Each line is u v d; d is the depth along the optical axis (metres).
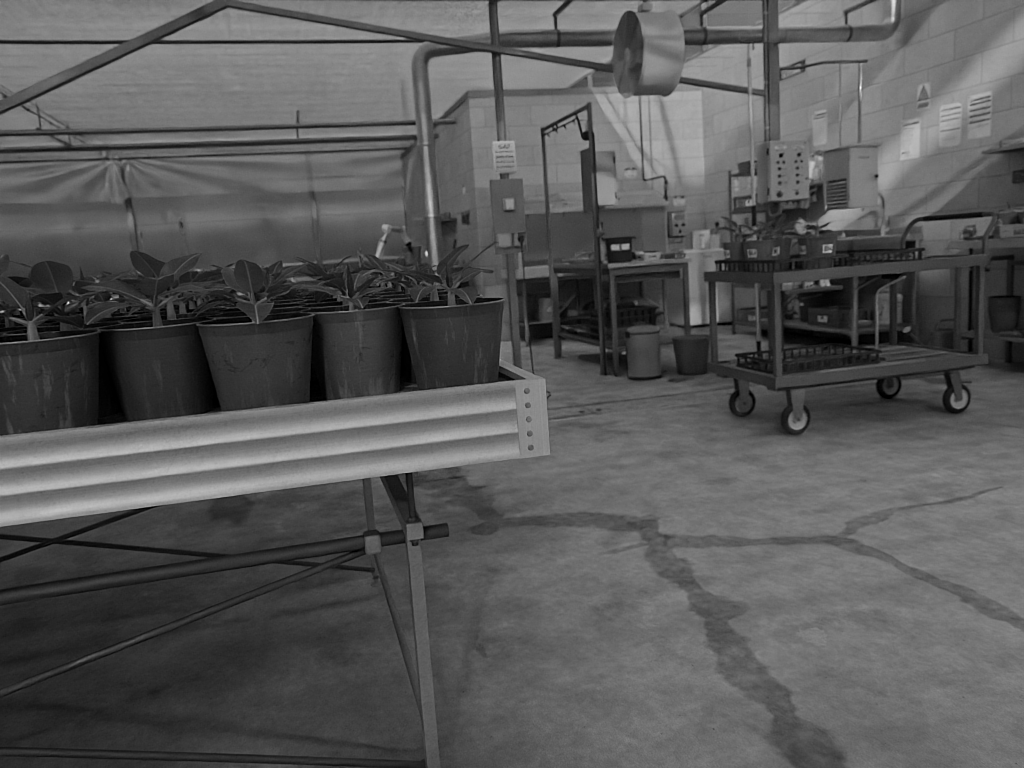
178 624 1.506
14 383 1.287
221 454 1.337
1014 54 5.694
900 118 6.757
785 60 8.156
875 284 7.235
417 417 1.406
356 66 8.112
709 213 9.892
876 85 6.984
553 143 9.439
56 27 6.289
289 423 1.356
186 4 5.911
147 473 1.314
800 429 4.268
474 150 9.234
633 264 6.407
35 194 13.252
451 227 10.851
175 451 1.319
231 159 13.798
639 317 6.946
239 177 13.881
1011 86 5.740
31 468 1.273
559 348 7.866
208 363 1.415
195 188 13.770
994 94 5.877
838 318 7.362
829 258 4.158
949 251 6.403
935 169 6.456
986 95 5.940
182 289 1.371
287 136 12.266
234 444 1.340
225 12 6.157
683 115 9.771
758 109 8.686
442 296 1.791
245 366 1.368
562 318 9.216
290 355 1.395
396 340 1.550
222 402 1.412
